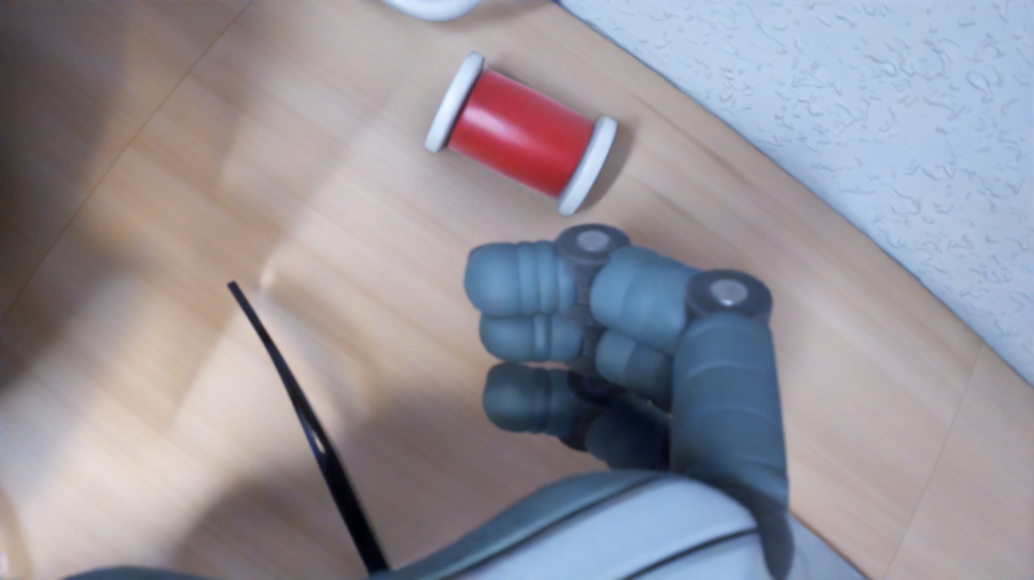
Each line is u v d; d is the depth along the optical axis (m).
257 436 0.197
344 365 0.205
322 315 0.207
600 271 0.114
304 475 0.198
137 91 0.207
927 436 0.238
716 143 0.240
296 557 0.194
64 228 0.196
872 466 0.232
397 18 0.227
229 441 0.196
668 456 0.124
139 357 0.194
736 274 0.109
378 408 0.205
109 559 0.183
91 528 0.183
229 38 0.215
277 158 0.212
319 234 0.210
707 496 0.069
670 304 0.107
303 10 0.221
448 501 0.204
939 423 0.240
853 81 0.197
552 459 0.212
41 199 0.196
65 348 0.190
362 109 0.219
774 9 0.193
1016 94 0.161
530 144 0.200
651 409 0.133
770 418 0.087
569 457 0.213
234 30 0.216
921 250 0.242
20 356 0.187
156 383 0.194
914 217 0.230
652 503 0.068
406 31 0.226
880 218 0.242
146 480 0.189
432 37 0.228
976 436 0.243
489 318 0.129
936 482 0.236
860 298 0.241
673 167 0.236
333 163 0.215
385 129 0.220
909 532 0.230
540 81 0.232
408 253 0.214
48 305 0.191
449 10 0.209
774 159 0.252
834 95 0.207
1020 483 0.244
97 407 0.190
